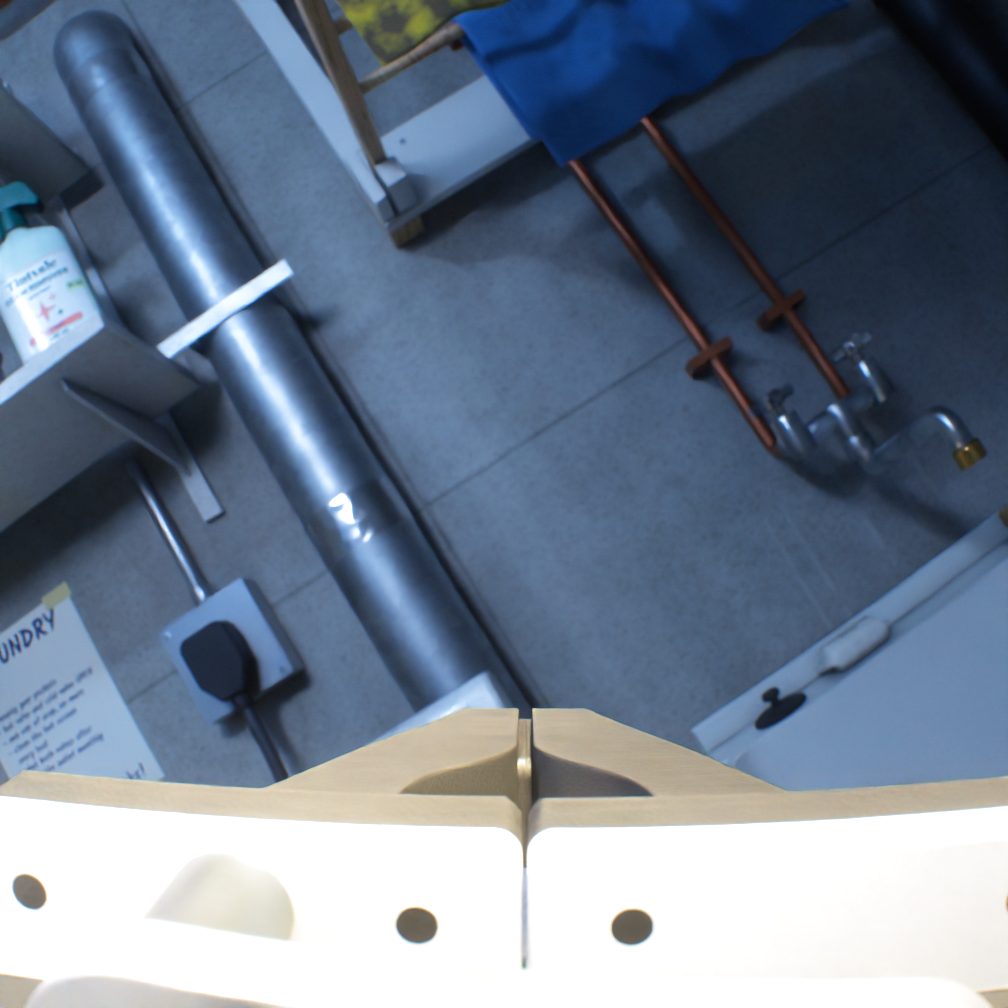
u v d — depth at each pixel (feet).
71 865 0.187
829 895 0.183
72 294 2.665
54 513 3.279
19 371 2.413
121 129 3.070
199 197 3.053
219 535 3.220
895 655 2.691
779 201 3.228
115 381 2.720
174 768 3.127
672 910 0.184
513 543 3.143
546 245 3.267
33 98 3.526
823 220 3.208
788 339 3.163
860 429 2.700
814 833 0.189
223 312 2.936
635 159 3.286
